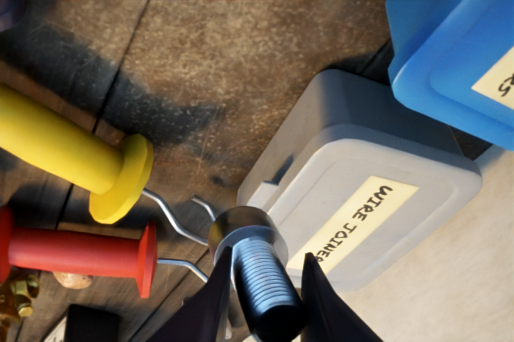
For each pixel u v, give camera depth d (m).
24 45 0.322
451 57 0.250
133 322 0.664
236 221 0.214
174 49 0.332
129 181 0.352
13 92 0.315
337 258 0.399
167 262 0.470
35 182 0.432
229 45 0.332
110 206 0.356
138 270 0.448
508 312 0.363
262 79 0.355
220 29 0.322
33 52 0.327
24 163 0.412
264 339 0.173
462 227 0.428
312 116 0.330
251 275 0.186
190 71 0.347
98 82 0.350
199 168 0.426
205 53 0.336
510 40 0.242
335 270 0.415
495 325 0.370
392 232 0.374
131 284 0.580
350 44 0.334
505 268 0.377
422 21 0.256
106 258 0.444
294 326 0.173
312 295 0.172
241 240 0.210
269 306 0.169
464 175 0.320
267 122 0.388
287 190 0.326
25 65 0.335
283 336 0.174
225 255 0.187
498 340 0.363
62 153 0.331
